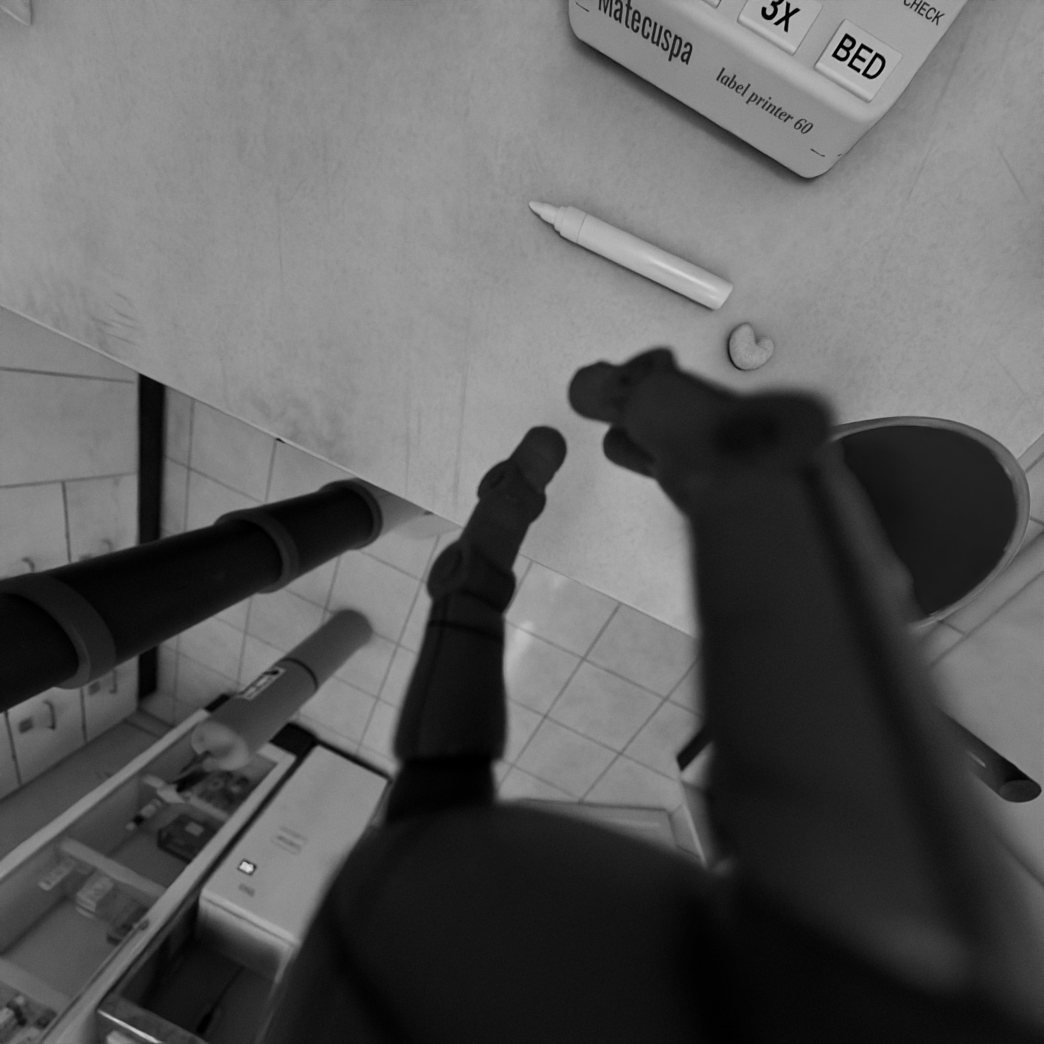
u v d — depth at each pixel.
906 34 0.126
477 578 0.055
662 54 0.153
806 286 0.188
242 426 1.296
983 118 0.158
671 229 0.190
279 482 1.345
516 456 0.069
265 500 1.383
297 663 1.162
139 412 1.267
